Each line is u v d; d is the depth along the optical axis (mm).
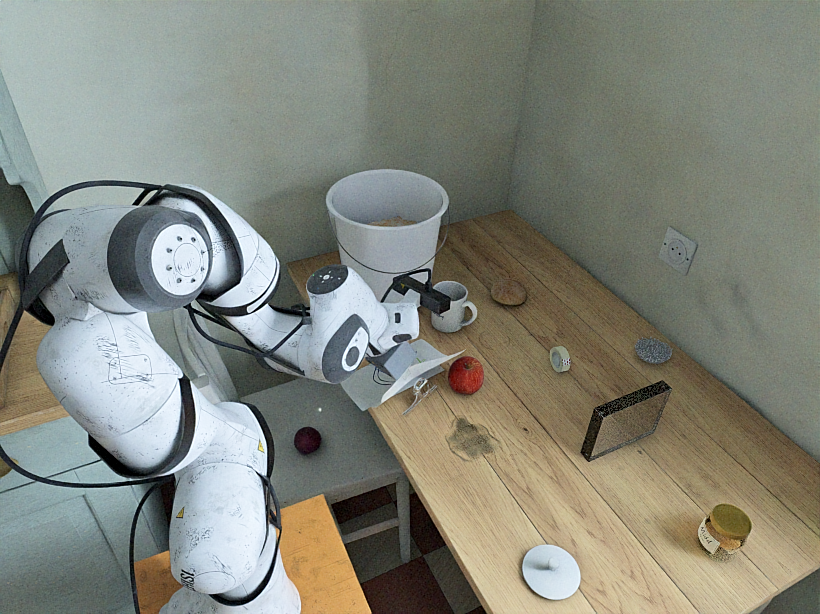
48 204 621
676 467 1162
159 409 632
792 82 1061
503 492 1107
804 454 1196
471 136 1747
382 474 1477
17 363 1138
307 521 1126
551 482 1127
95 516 1277
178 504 726
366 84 1513
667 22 1254
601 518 1072
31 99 1212
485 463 1155
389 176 1510
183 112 1356
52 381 583
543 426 1230
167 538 1708
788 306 1178
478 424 1229
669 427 1238
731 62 1152
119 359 595
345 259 1427
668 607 954
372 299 990
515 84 1713
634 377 1347
